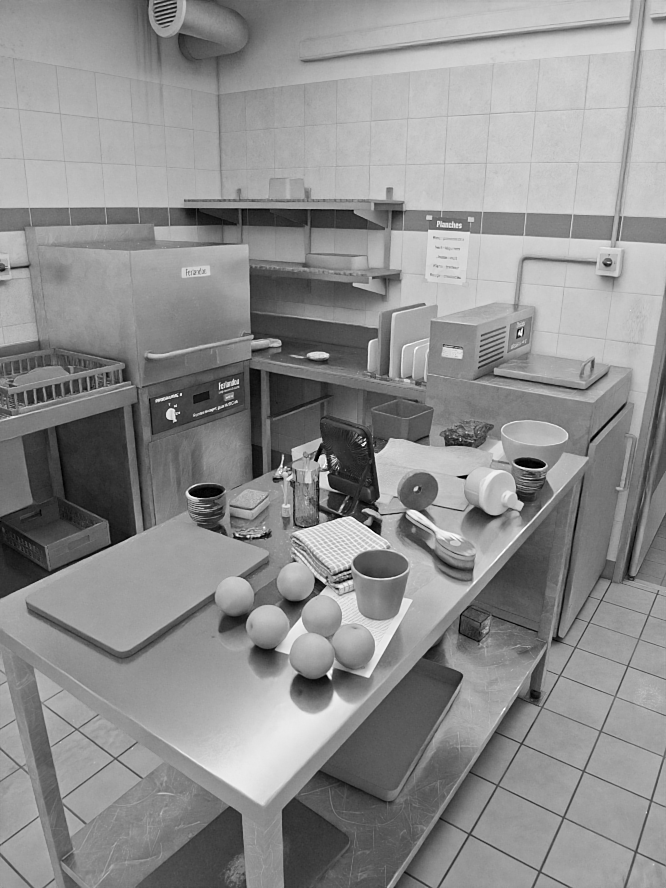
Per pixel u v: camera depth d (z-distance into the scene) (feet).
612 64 7.821
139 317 8.217
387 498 5.383
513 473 5.443
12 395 7.866
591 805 5.928
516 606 8.320
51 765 4.255
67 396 7.809
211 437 9.835
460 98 9.028
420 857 5.435
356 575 3.697
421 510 5.188
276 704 3.123
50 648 3.478
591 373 7.896
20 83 8.564
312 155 10.680
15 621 3.698
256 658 3.447
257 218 11.705
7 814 5.718
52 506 9.721
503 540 4.729
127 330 8.336
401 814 4.930
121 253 7.996
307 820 4.815
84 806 5.843
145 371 8.481
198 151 11.370
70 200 9.578
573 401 7.172
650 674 7.685
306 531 4.344
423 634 3.665
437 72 9.107
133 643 3.465
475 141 9.082
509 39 8.427
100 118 9.673
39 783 4.202
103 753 6.451
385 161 9.962
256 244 11.884
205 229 11.906
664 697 7.304
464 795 6.051
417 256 10.102
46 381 7.602
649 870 5.284
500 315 8.286
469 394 7.888
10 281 9.091
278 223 11.466
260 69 10.789
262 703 3.127
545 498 5.433
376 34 9.310
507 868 5.332
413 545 4.645
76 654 3.438
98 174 9.864
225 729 2.962
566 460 6.274
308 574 3.898
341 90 10.047
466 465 6.078
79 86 9.275
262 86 10.862
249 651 3.501
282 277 10.829
